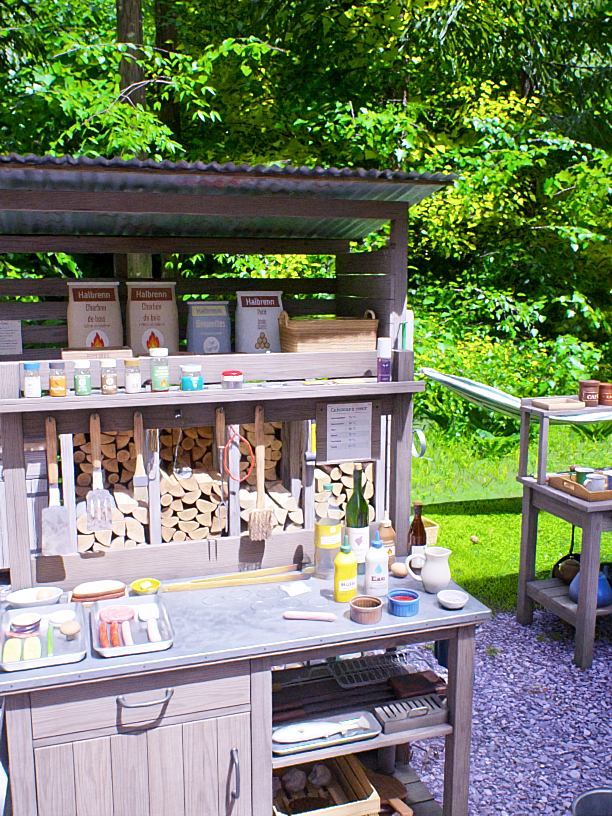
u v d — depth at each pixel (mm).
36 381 2053
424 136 11741
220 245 5038
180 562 2342
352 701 2324
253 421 2342
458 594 2176
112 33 30628
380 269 4577
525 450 3821
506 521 5582
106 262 15908
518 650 3680
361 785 2428
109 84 16127
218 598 2203
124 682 1863
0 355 4706
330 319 4831
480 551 4951
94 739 1862
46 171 3691
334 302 5311
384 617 2080
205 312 4711
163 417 2256
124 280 4863
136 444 2206
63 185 3923
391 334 4497
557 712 3166
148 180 3896
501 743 2955
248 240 5089
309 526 4547
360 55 10007
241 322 4803
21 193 3780
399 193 4410
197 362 2264
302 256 8931
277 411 2361
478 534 5305
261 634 1981
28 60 15667
